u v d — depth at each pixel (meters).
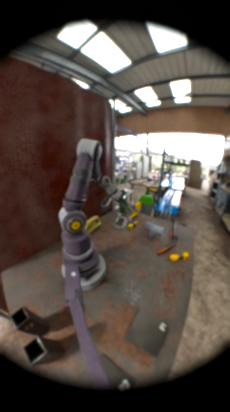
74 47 1.491
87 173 0.243
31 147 0.370
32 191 0.429
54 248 0.481
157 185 1.872
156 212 1.909
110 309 0.244
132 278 0.348
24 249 0.445
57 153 0.488
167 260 0.412
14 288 0.251
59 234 0.618
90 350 0.086
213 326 0.429
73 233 0.257
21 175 0.373
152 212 1.099
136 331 0.177
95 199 0.820
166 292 0.279
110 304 0.259
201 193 4.853
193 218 2.370
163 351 0.121
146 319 0.205
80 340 0.098
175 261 0.400
